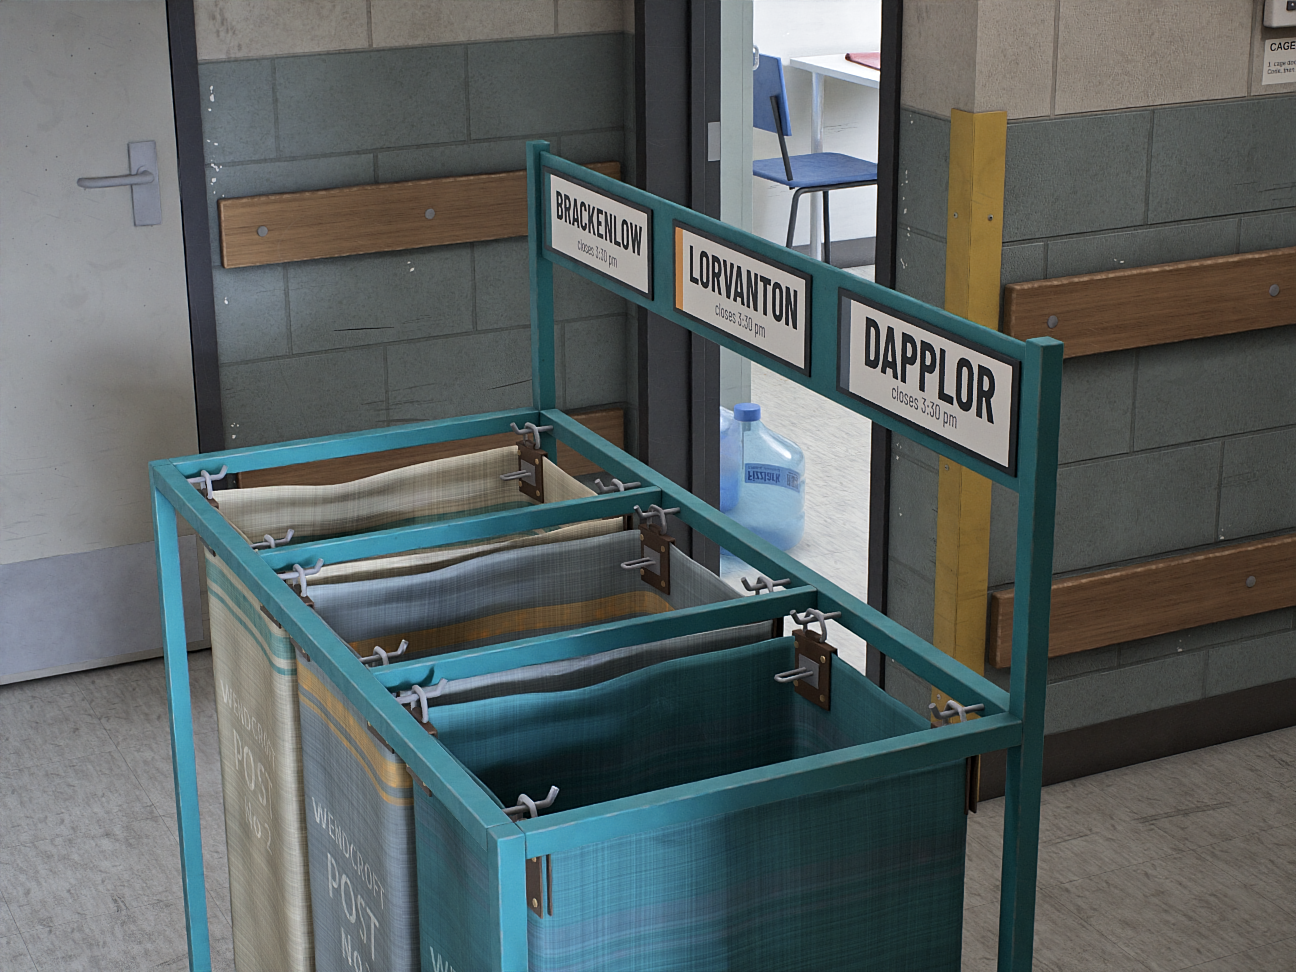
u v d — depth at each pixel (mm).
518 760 2329
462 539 2677
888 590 4123
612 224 2804
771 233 7793
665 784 2428
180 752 3004
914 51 3785
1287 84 3917
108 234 4409
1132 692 4160
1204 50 3819
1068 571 4012
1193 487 4083
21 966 3562
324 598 2601
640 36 4672
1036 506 2067
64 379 4452
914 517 4004
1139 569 4048
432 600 2657
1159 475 4041
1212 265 3922
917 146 3820
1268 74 3888
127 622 4650
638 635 2373
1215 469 4094
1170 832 3954
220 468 2916
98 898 3765
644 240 2729
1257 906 3708
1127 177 3824
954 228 3748
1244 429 4097
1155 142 3829
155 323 4499
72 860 3890
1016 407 2077
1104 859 3863
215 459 2910
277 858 2800
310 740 2596
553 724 2328
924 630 4031
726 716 2427
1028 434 2056
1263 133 3924
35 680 4618
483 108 4684
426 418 4826
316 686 2548
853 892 2150
